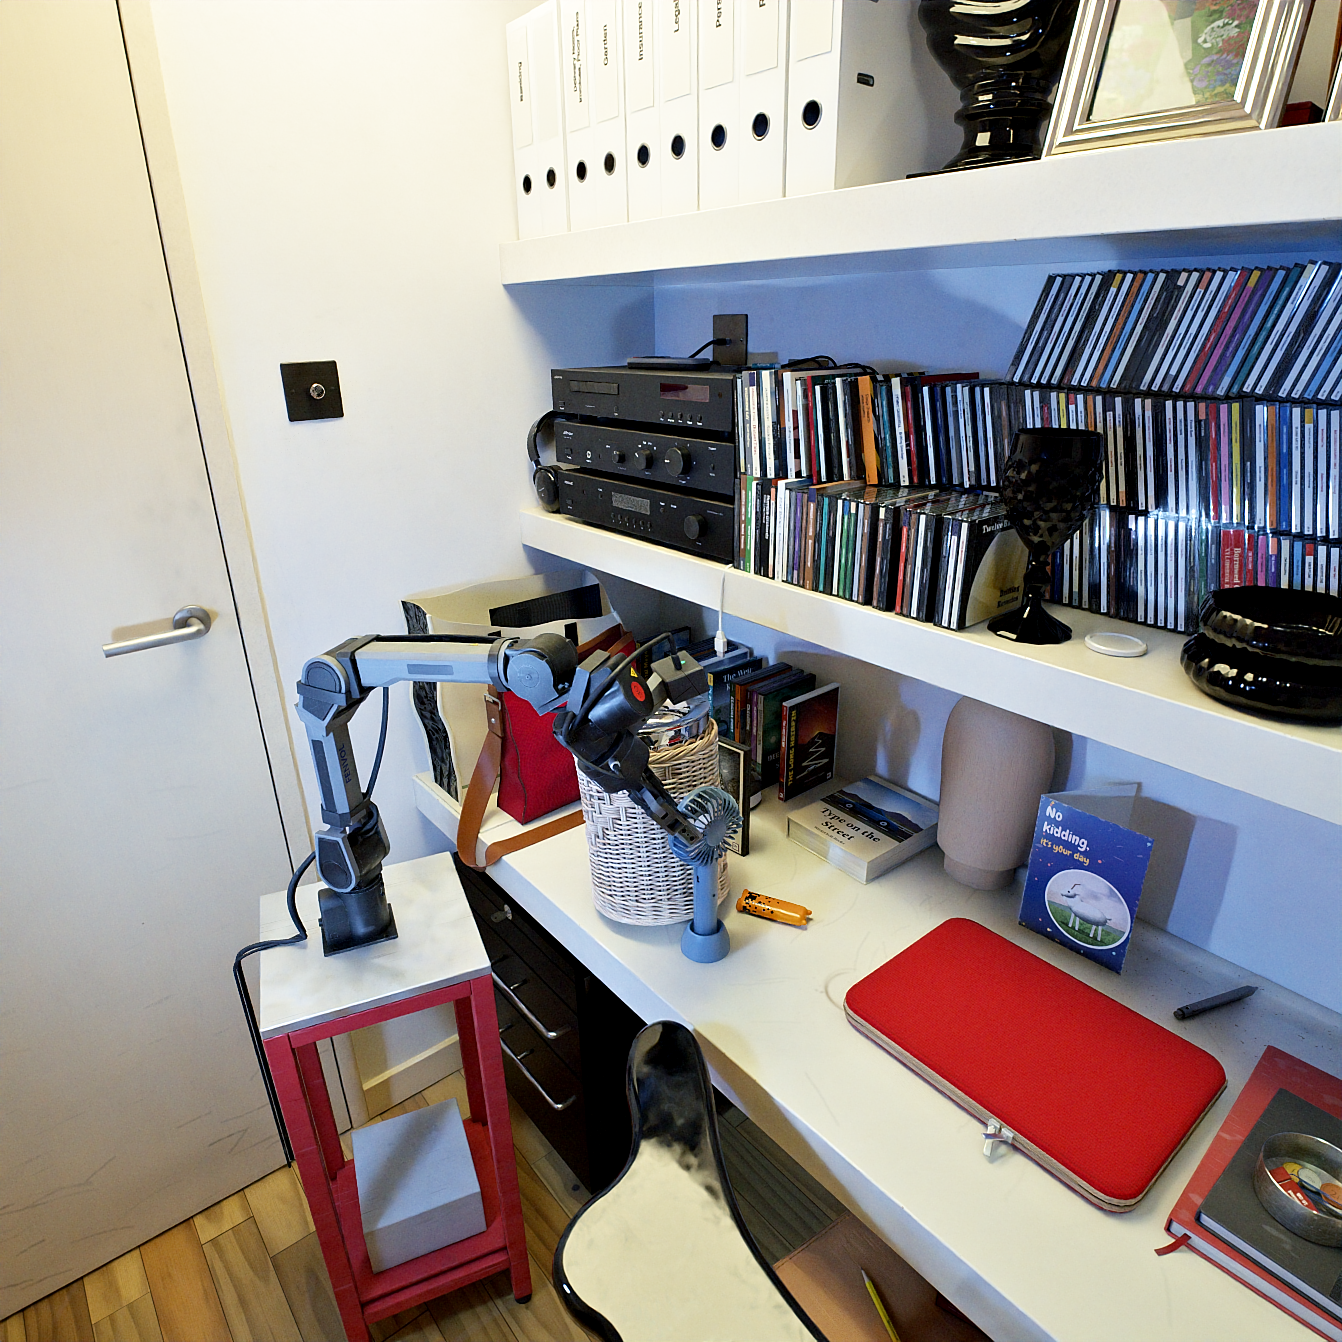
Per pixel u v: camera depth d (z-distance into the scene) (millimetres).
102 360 1104
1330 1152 766
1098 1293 721
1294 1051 959
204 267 1158
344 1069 1673
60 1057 1318
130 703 1244
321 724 1043
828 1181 884
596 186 1238
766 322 1441
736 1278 720
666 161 1117
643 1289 719
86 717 1211
